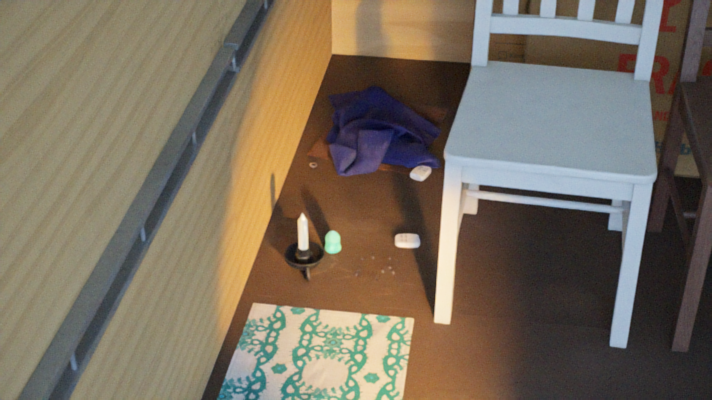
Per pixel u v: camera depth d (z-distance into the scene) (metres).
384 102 3.334
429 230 2.813
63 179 1.480
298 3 2.992
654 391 2.340
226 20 2.251
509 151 2.272
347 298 2.586
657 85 2.883
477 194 2.586
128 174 1.735
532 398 2.319
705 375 2.383
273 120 2.795
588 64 2.877
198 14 2.047
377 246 2.756
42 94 1.392
